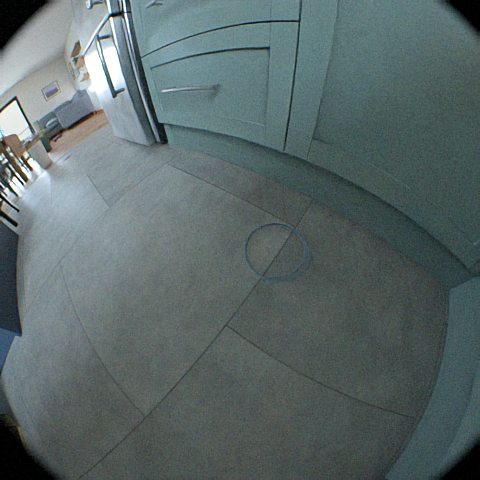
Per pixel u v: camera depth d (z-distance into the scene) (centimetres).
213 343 29.0
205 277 36.7
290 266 38.0
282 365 26.5
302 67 19.9
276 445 16.5
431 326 25.6
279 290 35.0
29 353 17.0
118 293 33.6
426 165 18.3
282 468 12.6
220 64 26.9
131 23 19.3
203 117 42.9
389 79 13.2
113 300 32.5
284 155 44.1
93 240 42.1
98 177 62.7
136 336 28.5
